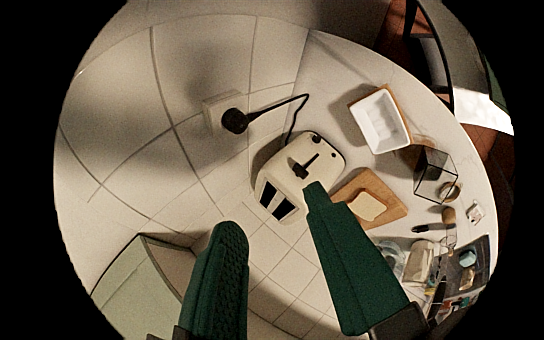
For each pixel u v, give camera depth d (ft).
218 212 1.507
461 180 0.454
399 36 1.329
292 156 1.005
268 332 0.757
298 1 0.412
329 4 0.517
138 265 0.433
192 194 0.942
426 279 0.557
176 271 0.692
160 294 0.390
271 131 1.328
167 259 0.710
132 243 0.495
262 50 0.597
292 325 1.019
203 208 1.188
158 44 0.206
